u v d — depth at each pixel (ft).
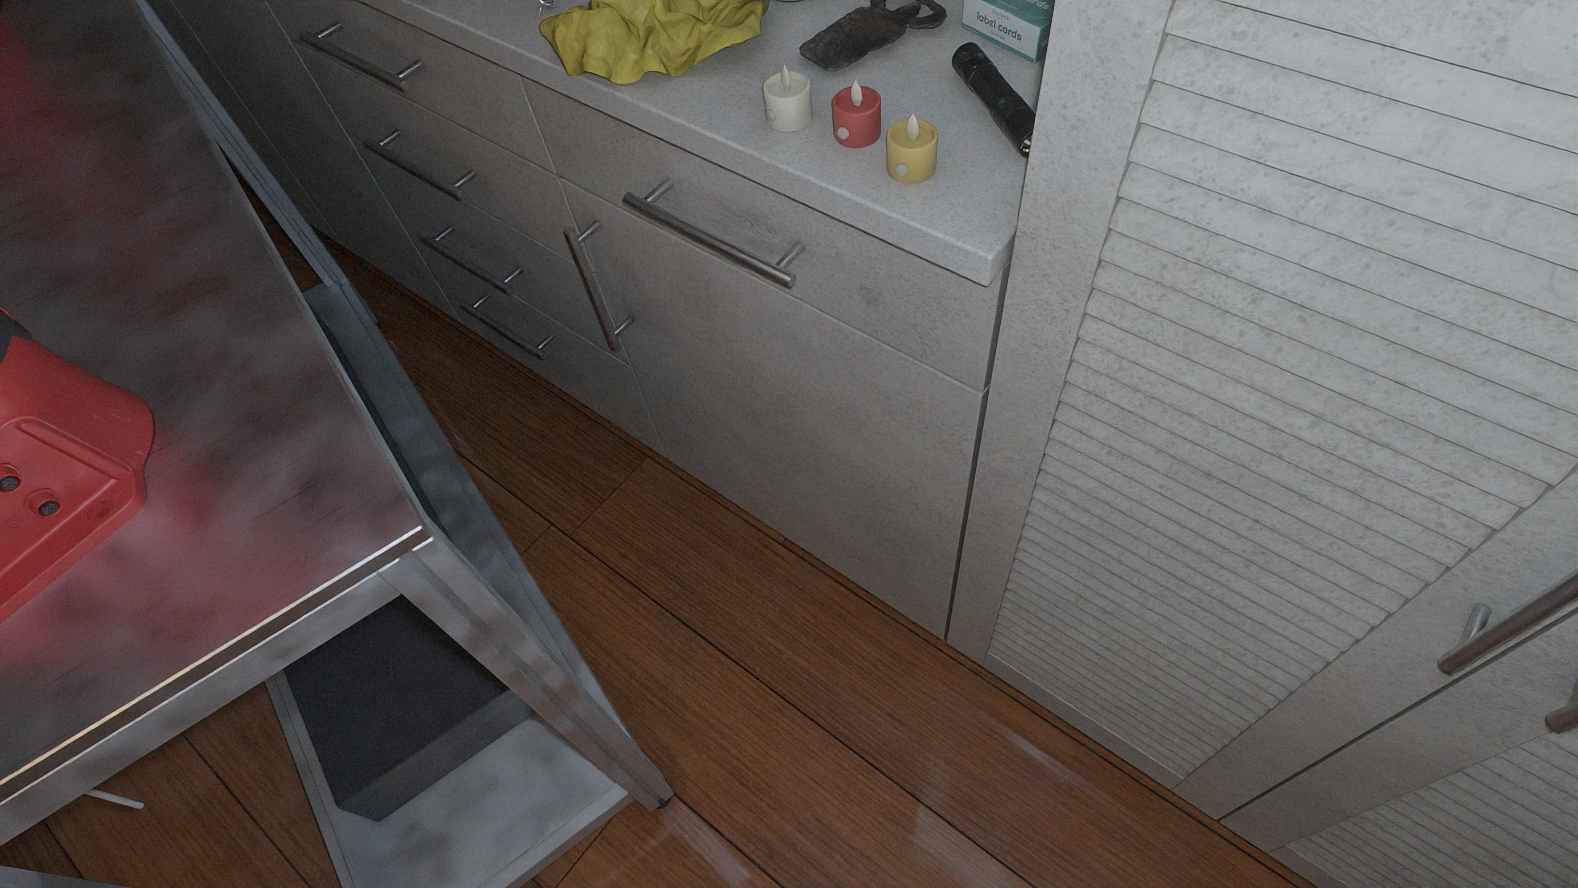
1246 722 2.866
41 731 1.618
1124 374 2.049
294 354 2.110
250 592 1.747
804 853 3.849
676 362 3.698
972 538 3.119
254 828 4.114
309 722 3.528
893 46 2.398
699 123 2.277
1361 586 2.056
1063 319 2.028
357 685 3.600
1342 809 2.824
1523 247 1.308
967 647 3.916
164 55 3.175
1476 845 2.535
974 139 2.146
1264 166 1.498
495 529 4.399
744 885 3.798
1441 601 1.907
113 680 1.664
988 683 4.202
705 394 3.748
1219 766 3.166
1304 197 1.478
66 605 1.767
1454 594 1.869
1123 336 1.981
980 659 3.920
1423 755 2.344
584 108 2.707
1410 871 2.881
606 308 3.765
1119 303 1.921
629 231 3.108
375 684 3.596
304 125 4.622
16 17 3.202
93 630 1.729
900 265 2.268
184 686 1.688
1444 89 1.232
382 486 1.866
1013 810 3.875
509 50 2.582
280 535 1.818
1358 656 2.221
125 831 4.158
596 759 3.157
